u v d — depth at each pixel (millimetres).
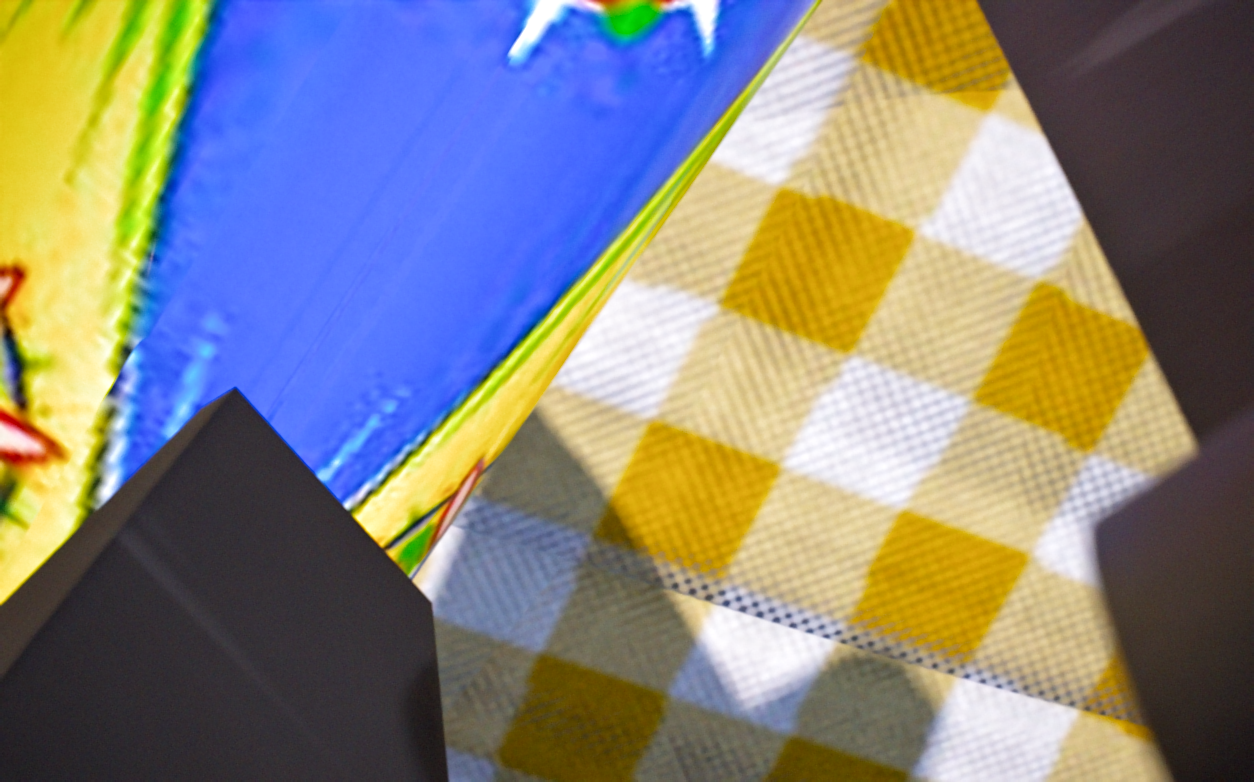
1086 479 227
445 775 90
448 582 226
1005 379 222
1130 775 241
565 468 222
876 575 229
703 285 216
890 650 233
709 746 235
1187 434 226
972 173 214
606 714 233
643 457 222
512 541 224
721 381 220
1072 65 56
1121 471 227
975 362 221
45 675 75
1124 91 52
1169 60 52
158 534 83
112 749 76
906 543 228
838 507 226
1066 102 54
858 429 223
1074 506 228
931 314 219
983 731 238
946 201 214
